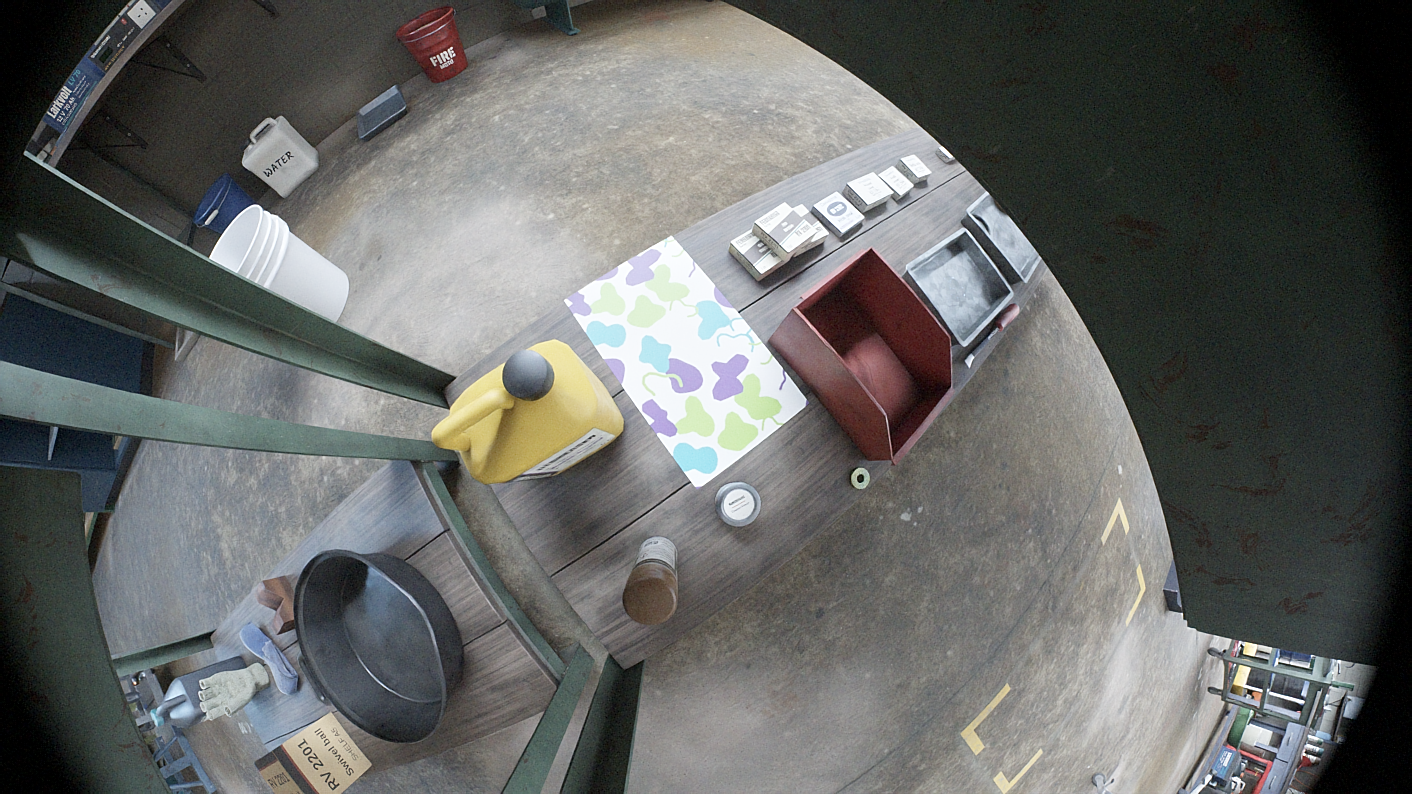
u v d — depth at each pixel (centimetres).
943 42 7.1
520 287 80.5
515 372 30.2
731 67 106.0
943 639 64.4
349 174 90.5
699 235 67.2
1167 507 6.9
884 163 76.1
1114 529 71.0
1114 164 5.1
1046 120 6.2
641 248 83.9
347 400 71.8
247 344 19.5
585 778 23.9
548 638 62.7
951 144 9.8
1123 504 73.1
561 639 62.9
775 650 64.1
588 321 62.1
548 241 83.7
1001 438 76.9
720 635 64.7
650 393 59.6
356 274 80.3
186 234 64.1
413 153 92.1
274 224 49.4
